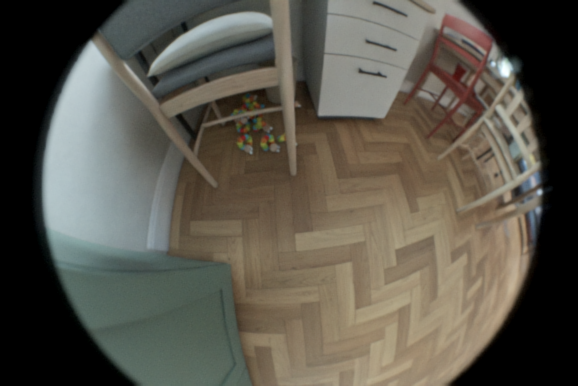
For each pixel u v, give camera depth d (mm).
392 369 218
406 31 217
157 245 448
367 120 767
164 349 75
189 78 238
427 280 404
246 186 624
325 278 468
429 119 812
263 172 647
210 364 139
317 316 408
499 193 210
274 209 580
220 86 268
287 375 279
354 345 333
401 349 272
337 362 301
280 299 443
